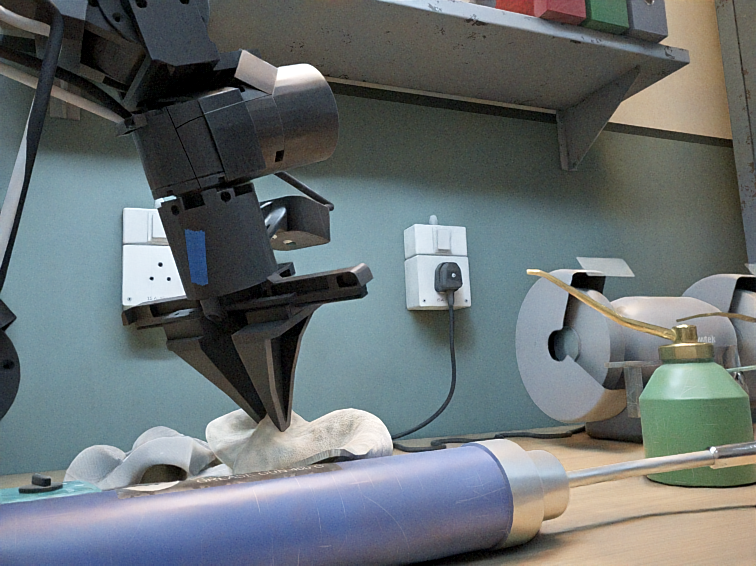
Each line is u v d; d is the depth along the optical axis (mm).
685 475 498
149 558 239
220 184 359
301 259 957
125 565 234
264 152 366
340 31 884
